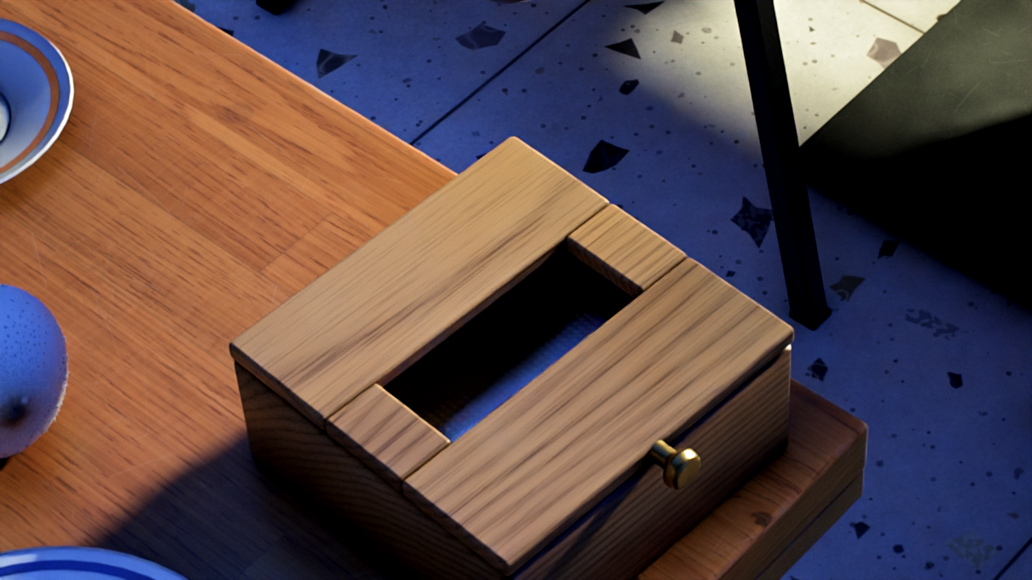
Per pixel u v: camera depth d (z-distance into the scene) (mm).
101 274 1150
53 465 1085
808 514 1074
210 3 2367
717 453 1032
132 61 1233
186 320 1131
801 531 1079
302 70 2307
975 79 2235
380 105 2275
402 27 2335
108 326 1131
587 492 979
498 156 1089
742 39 1939
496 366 1088
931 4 2325
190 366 1115
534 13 2339
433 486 984
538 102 2269
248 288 1141
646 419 999
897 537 1965
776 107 1966
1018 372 2059
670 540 1041
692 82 2276
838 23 2314
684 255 1051
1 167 1174
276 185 1179
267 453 1065
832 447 1073
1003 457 2007
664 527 1032
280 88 1217
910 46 2264
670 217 2178
